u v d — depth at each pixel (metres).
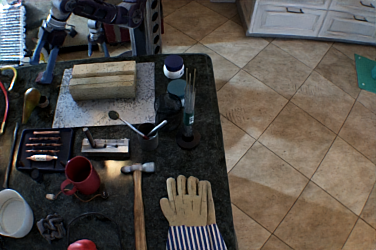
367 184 1.834
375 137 2.056
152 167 0.844
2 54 1.895
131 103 0.994
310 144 1.997
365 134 2.066
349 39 2.523
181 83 0.978
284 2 2.174
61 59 2.328
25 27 1.998
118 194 0.822
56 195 0.795
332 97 2.245
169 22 2.622
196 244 0.727
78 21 2.057
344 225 1.672
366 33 2.450
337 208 1.738
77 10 0.789
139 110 0.980
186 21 2.640
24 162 0.846
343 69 2.437
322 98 2.232
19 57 1.916
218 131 0.969
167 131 0.946
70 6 0.739
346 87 2.318
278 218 1.702
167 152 0.906
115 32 2.223
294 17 2.305
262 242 1.617
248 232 1.650
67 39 2.190
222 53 2.428
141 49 1.783
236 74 2.309
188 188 0.811
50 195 0.786
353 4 2.160
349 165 1.915
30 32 2.053
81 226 0.759
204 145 0.926
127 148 0.872
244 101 2.169
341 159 1.939
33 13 1.903
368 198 1.775
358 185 1.830
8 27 1.818
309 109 2.164
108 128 0.940
